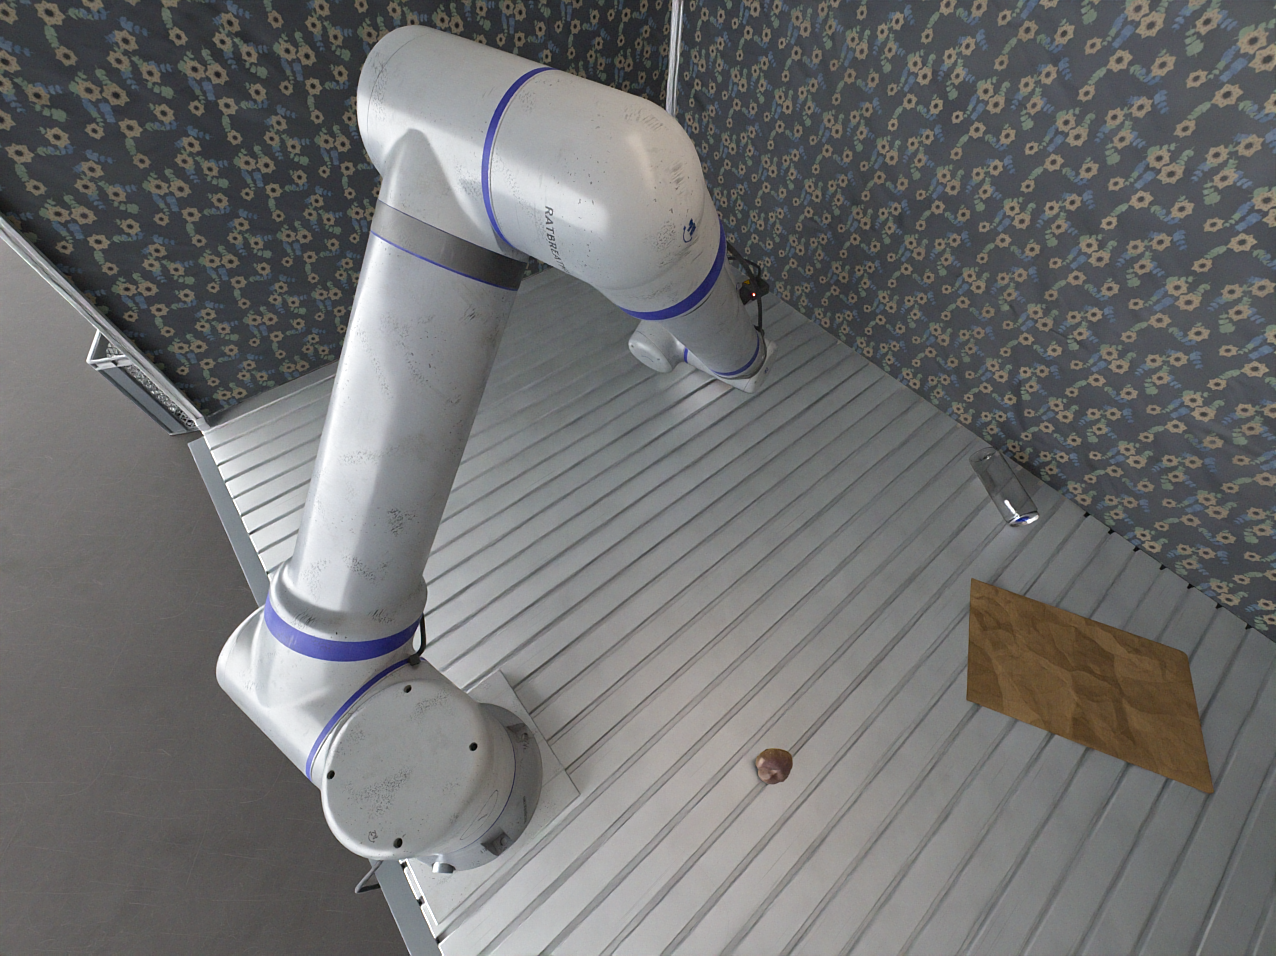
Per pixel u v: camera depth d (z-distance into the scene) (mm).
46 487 1968
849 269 1201
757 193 1291
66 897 1317
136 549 1844
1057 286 903
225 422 1109
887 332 1208
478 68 381
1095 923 702
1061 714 842
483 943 663
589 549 975
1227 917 706
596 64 1162
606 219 357
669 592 934
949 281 1040
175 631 1691
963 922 693
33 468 2013
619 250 372
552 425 1137
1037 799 775
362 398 461
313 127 913
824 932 682
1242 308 744
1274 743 831
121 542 1856
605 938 670
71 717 1543
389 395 458
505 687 819
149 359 980
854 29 942
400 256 423
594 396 1189
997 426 1118
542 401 1175
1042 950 680
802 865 726
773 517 1036
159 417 2055
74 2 672
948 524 1034
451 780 505
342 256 1083
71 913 1301
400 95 397
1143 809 773
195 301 969
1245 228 703
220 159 862
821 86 1039
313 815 1431
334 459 485
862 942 678
